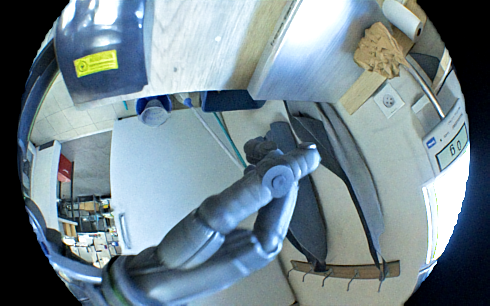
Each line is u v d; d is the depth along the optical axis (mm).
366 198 358
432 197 197
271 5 153
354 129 449
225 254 52
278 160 65
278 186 59
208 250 51
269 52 204
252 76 259
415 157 244
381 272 249
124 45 116
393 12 111
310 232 550
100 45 97
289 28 156
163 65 189
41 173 501
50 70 151
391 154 326
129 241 711
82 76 108
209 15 147
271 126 725
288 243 894
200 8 133
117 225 731
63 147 908
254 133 1093
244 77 276
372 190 346
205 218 56
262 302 723
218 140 988
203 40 180
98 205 2380
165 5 111
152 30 133
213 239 53
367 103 382
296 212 590
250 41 207
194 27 156
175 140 1237
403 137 280
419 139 227
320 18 143
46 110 472
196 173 1154
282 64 214
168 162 1122
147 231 805
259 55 238
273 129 716
